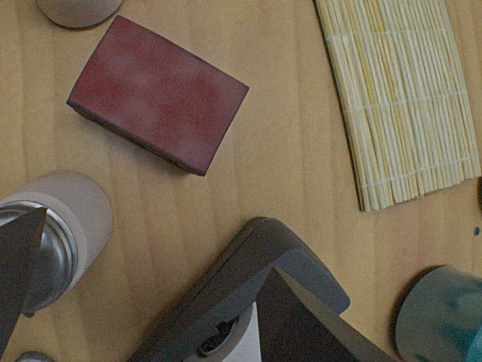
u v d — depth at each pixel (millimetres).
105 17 211
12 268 53
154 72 180
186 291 245
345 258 271
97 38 220
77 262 138
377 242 277
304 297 80
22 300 65
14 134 212
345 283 273
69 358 228
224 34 239
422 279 275
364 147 257
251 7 242
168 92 182
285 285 84
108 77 174
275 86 249
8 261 51
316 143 259
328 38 249
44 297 121
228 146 245
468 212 300
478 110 296
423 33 266
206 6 234
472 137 280
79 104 172
